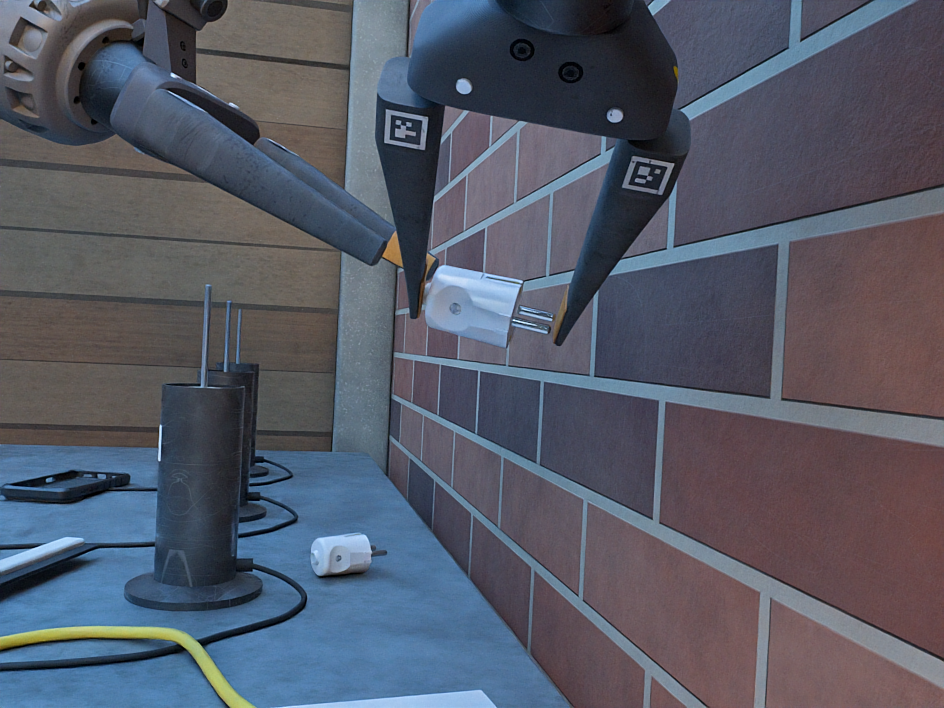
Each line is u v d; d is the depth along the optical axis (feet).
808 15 1.202
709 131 1.468
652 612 1.598
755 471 1.281
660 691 1.552
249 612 2.058
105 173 5.007
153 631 1.811
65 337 4.981
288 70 5.206
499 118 2.920
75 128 1.642
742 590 1.301
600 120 1.013
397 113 1.070
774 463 1.234
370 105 5.205
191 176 5.104
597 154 1.989
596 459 1.908
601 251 1.218
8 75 1.524
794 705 1.161
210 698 1.561
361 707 1.552
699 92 1.510
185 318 5.113
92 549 2.430
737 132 1.377
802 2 1.218
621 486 1.766
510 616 2.516
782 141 1.251
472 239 3.246
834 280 1.119
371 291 5.229
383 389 5.255
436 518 3.689
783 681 1.188
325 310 5.279
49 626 1.895
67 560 2.314
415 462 4.289
